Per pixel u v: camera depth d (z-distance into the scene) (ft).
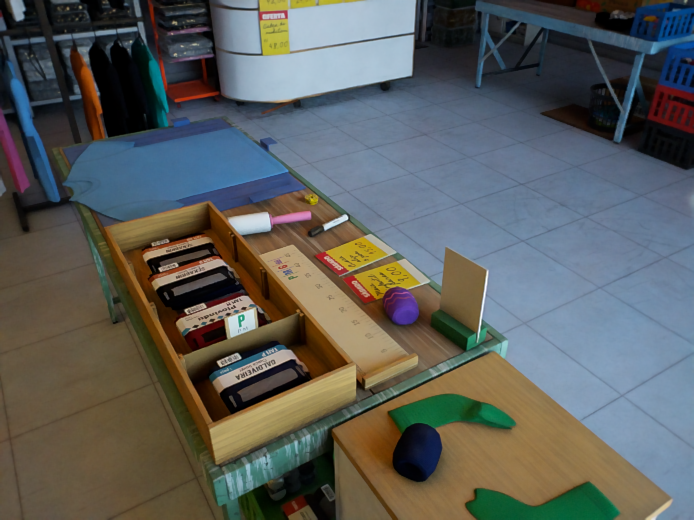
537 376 6.807
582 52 18.902
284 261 4.536
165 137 6.698
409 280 4.350
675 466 5.786
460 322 3.796
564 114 13.982
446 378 3.519
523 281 8.384
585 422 6.241
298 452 3.187
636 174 11.323
